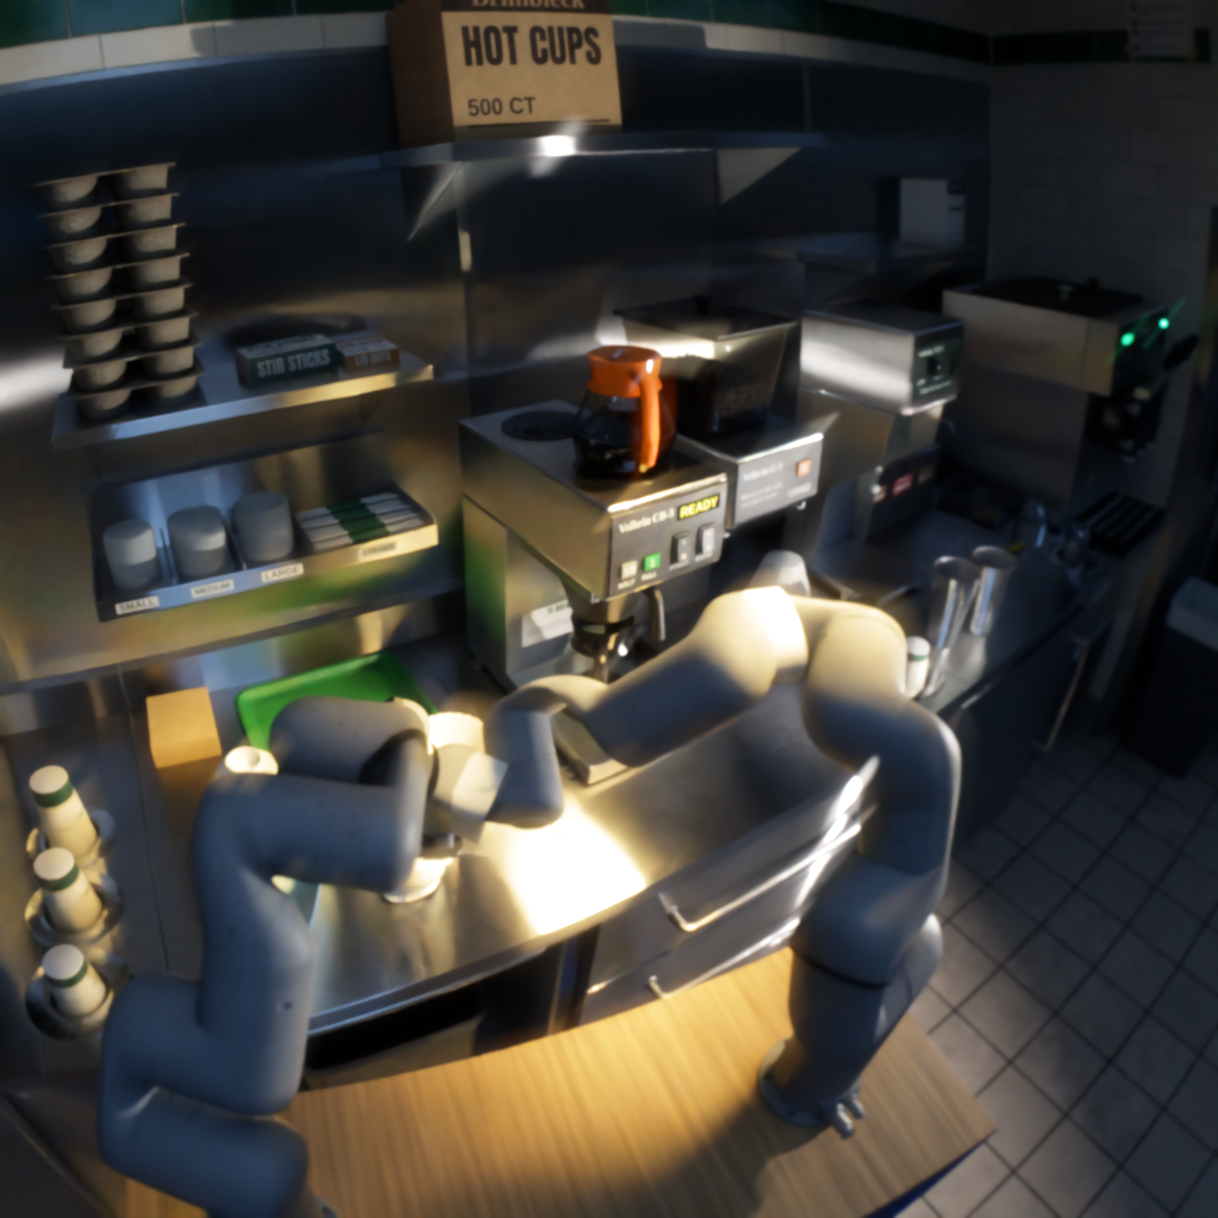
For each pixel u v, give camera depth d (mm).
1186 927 974
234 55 1265
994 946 1251
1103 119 1475
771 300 1737
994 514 1640
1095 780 1564
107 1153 439
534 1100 652
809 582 1581
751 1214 454
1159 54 1229
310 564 1288
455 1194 559
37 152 1226
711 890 1045
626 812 1080
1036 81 1661
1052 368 1473
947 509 1746
